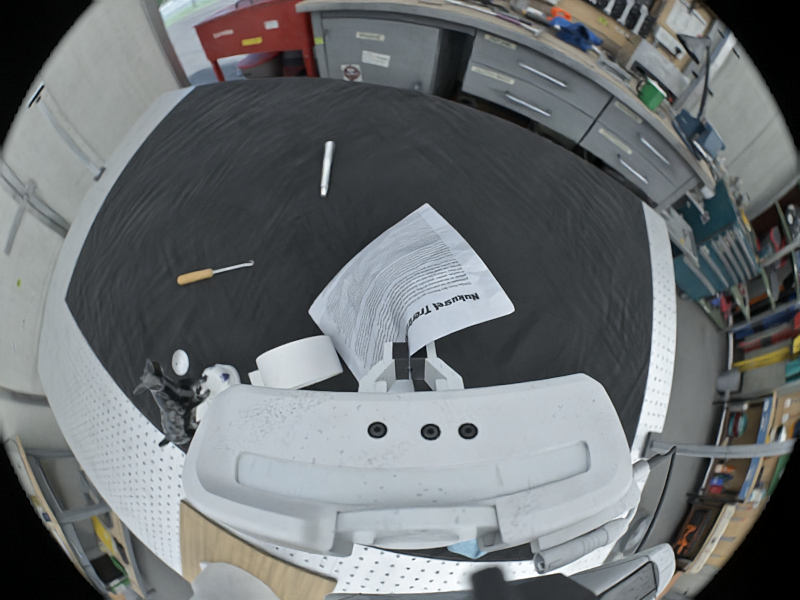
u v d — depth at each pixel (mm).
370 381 130
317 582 226
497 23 400
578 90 499
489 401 106
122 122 571
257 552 234
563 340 366
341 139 449
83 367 280
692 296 1047
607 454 71
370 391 124
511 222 416
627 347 367
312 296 364
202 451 74
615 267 410
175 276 359
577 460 75
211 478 66
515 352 358
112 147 591
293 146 441
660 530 660
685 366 1067
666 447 262
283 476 78
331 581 230
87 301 324
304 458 84
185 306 347
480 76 622
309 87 504
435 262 198
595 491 59
